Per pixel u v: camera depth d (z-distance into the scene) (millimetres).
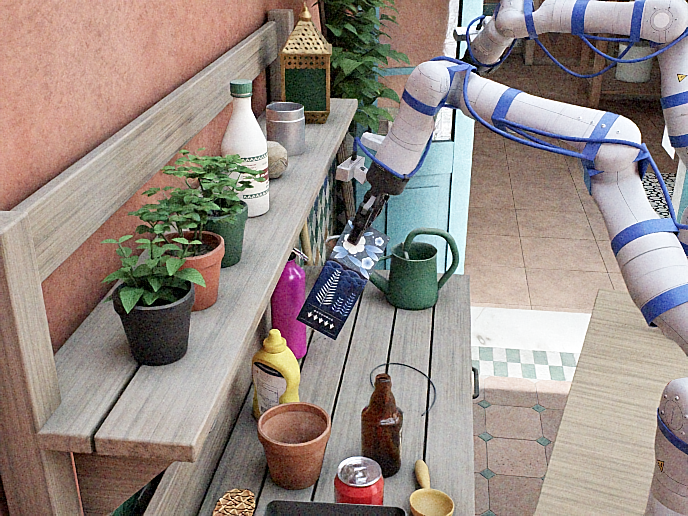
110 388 814
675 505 1110
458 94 1393
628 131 1217
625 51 1664
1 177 772
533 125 1277
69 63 897
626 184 1267
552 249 4281
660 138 6128
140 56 1100
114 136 985
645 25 1616
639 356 1744
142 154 1047
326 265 1528
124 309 813
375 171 1454
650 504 1155
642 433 1501
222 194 1013
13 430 753
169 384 820
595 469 1409
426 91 1349
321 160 1478
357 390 1584
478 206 4845
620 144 1211
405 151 1420
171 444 736
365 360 1683
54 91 866
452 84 1366
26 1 799
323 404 1541
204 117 1306
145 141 1055
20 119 800
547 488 1365
